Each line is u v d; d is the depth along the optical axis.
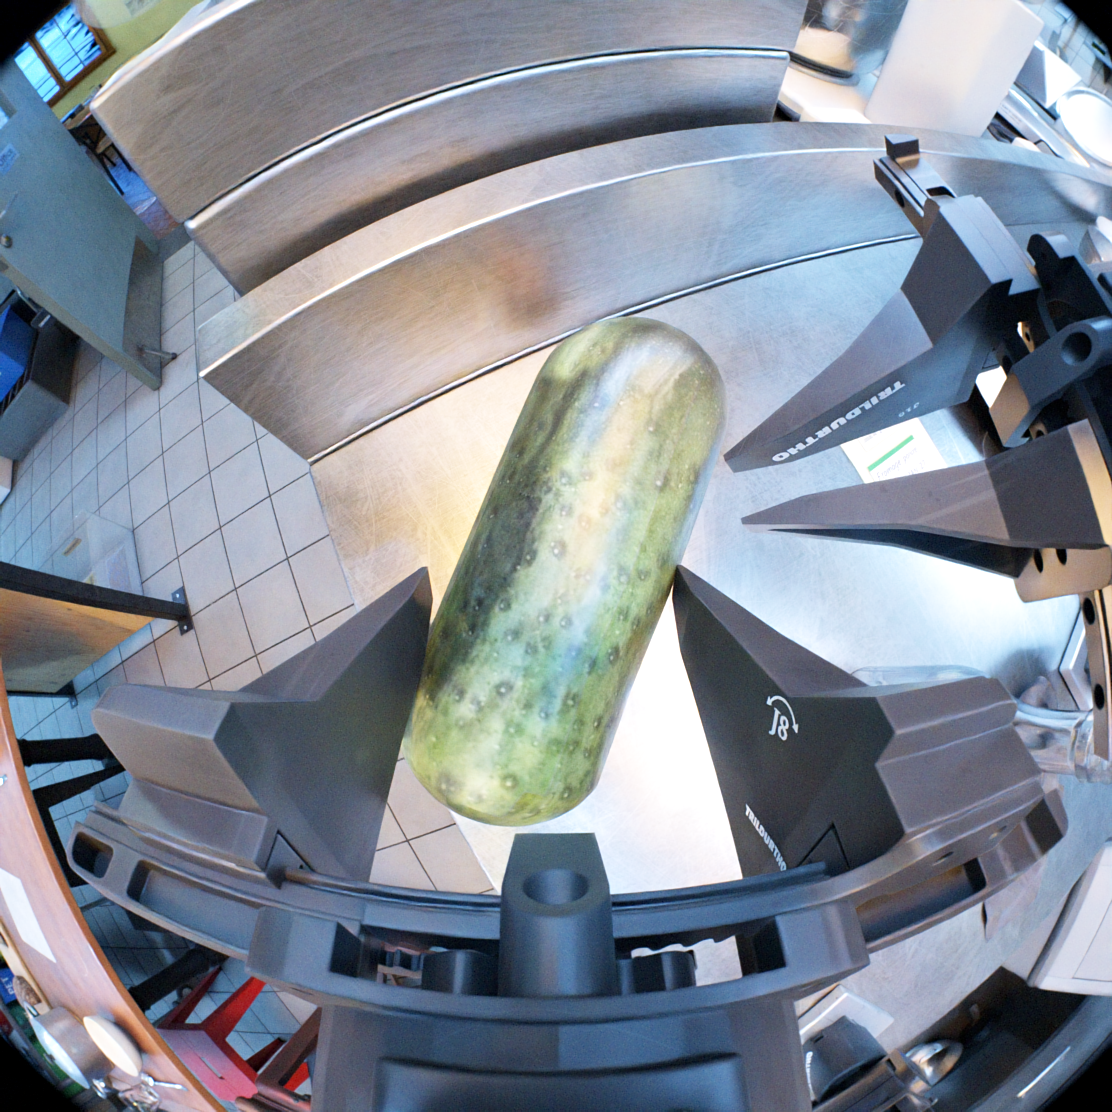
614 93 0.202
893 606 0.295
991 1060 0.505
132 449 1.355
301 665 0.080
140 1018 0.333
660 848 0.271
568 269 0.274
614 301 0.326
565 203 0.220
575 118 0.214
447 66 0.153
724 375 0.331
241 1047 0.882
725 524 0.310
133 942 0.966
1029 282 0.060
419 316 0.257
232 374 0.216
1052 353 0.060
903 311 0.084
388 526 0.317
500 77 0.173
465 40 0.142
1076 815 0.241
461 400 0.333
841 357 0.094
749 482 0.315
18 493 1.371
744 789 0.087
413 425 0.331
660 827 0.274
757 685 0.083
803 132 0.230
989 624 0.288
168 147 0.116
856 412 0.100
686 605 0.115
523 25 0.142
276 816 0.056
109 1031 0.263
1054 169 0.258
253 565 1.248
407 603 0.107
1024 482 0.064
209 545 1.266
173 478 1.318
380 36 0.122
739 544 0.307
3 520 1.350
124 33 1.420
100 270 1.033
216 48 0.086
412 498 0.320
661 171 0.219
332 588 1.228
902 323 0.084
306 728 0.067
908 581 0.298
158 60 0.072
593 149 0.223
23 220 0.560
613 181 0.217
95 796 1.099
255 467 1.308
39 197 0.612
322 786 0.071
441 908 0.054
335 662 0.082
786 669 0.080
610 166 0.219
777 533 0.113
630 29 0.157
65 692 1.133
